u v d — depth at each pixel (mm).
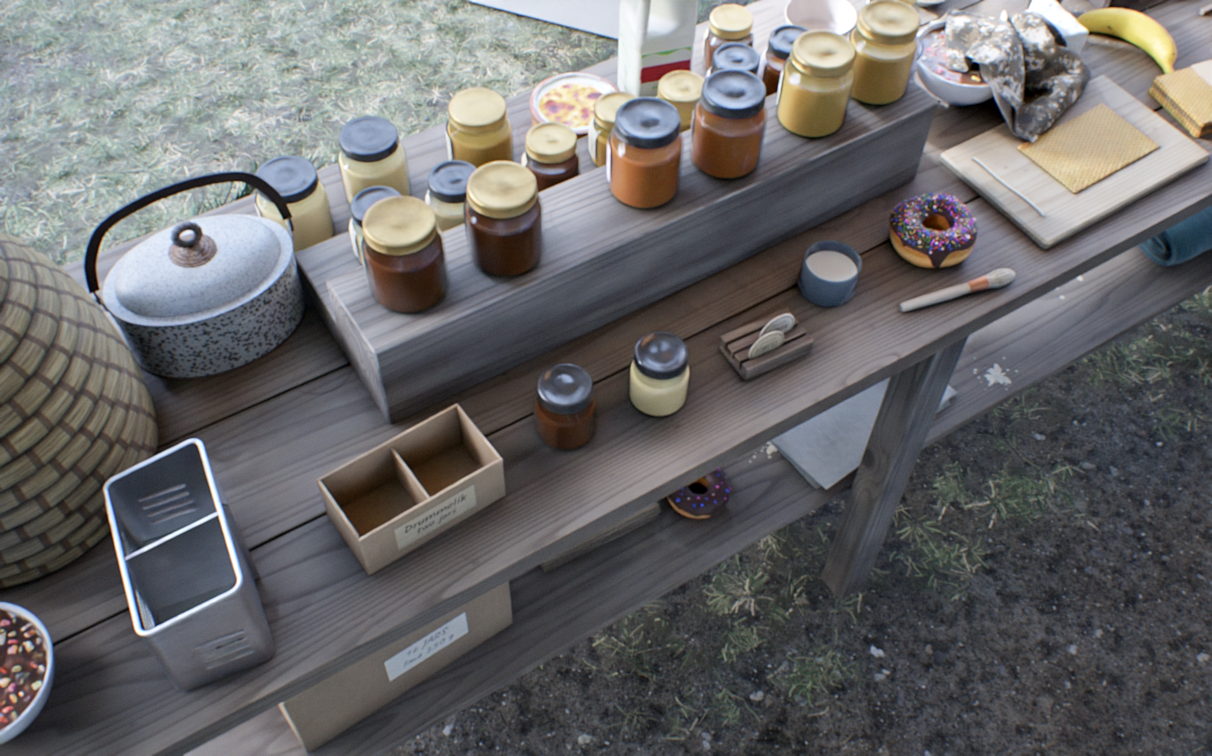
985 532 2167
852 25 1663
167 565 1118
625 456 1290
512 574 1227
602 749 1913
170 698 1119
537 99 1569
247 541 1219
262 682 1130
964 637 2043
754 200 1384
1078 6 1783
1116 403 2346
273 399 1325
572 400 1236
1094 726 1954
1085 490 2225
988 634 2048
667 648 2017
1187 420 2326
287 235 1339
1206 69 1661
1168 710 1973
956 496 2211
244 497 1249
